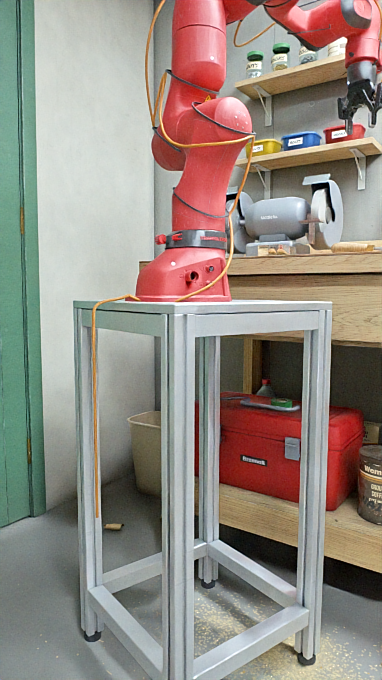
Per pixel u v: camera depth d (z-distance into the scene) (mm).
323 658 1057
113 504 1843
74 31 1759
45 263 1719
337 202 1359
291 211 1345
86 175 1852
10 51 1550
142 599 1267
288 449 1265
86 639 1107
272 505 1300
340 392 1769
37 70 1640
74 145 1795
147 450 1895
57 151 1732
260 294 1230
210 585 1312
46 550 1508
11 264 1606
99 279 1942
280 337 1238
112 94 1938
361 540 1168
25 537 1587
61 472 1835
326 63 1564
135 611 1218
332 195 1322
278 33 1793
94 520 1085
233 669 889
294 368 1865
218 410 1277
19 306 1641
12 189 1591
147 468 1910
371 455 1184
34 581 1343
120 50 1959
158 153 1017
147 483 1923
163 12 2080
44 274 1719
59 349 1794
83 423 1046
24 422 1684
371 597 1273
